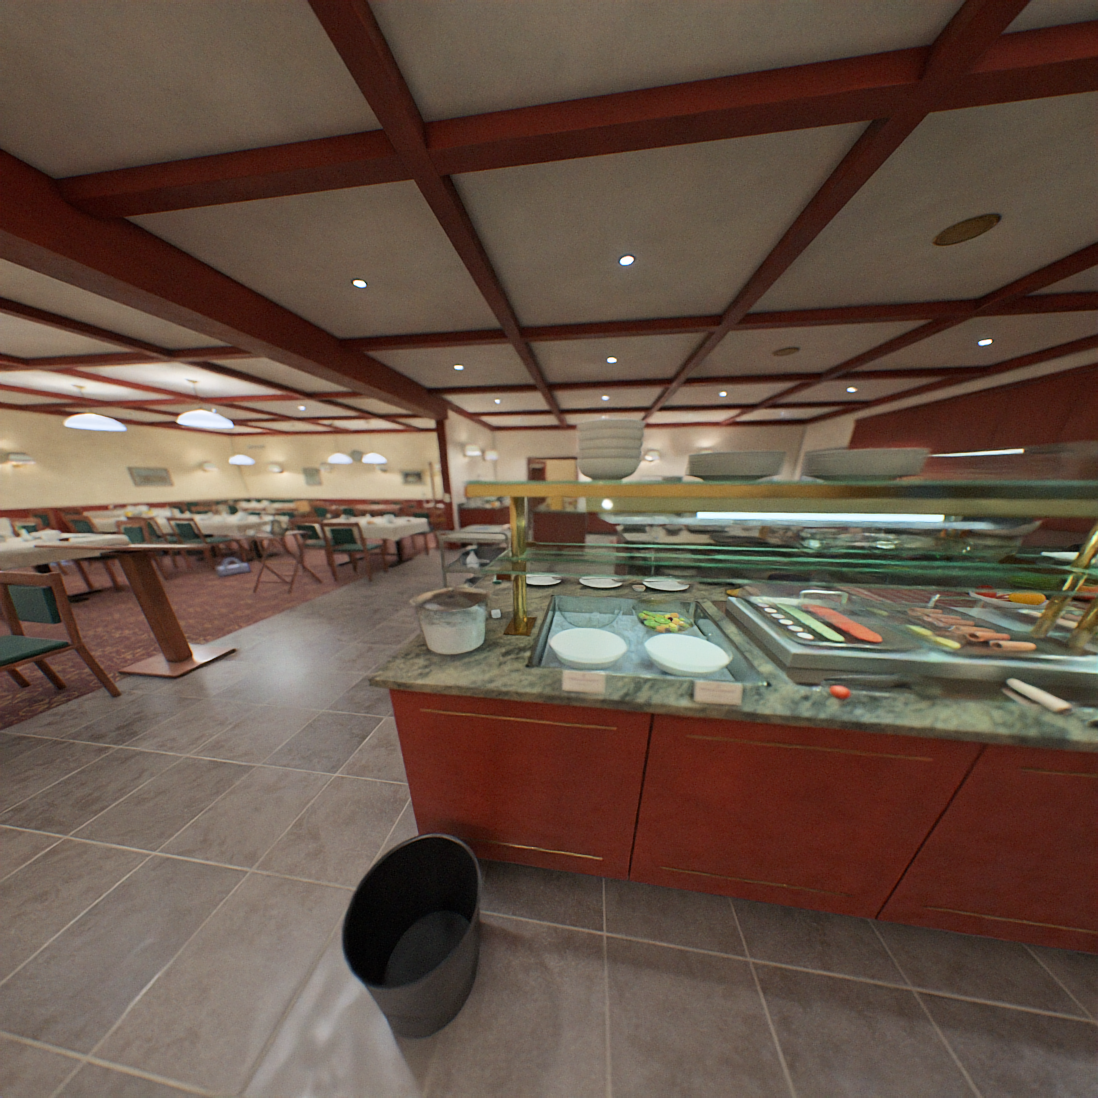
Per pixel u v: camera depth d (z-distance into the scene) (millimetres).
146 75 957
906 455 632
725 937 830
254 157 1174
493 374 3637
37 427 5245
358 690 1811
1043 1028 692
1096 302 2058
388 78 905
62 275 1437
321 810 1151
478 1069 644
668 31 863
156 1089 623
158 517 4971
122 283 1495
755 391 4326
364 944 698
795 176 1274
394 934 807
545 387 3887
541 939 827
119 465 6173
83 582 3743
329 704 1697
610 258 1743
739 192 1345
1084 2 811
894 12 828
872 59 910
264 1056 659
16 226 1204
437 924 852
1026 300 2097
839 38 877
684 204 1403
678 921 861
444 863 828
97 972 771
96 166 1233
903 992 741
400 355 3087
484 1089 623
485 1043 674
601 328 2455
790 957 795
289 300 2148
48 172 1257
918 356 3113
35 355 3087
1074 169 1246
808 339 2739
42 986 750
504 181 1295
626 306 2222
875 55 907
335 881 947
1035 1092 620
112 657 2150
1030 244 1640
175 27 856
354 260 1759
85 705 1690
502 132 1063
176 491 7039
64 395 4433
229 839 1058
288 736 1484
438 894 861
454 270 1842
